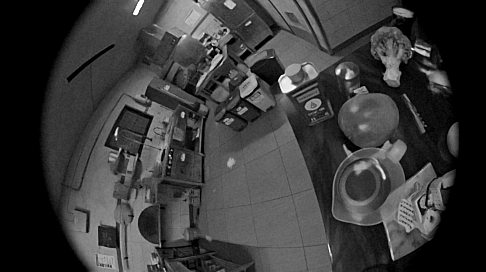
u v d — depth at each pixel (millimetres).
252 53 2780
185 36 2444
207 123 3074
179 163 2025
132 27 1188
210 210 1898
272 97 1645
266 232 1130
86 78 742
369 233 150
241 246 1244
